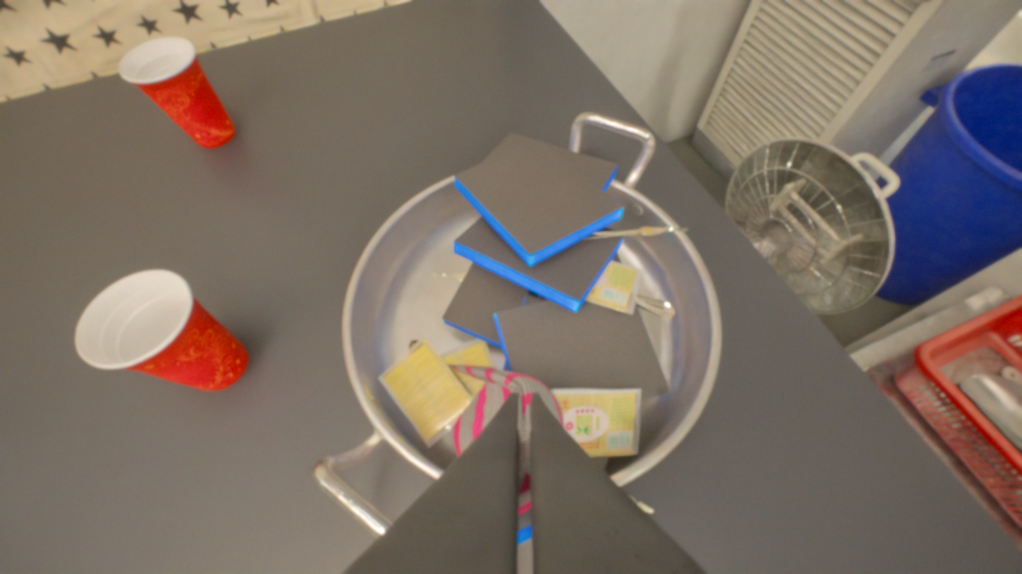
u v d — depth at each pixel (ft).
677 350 1.319
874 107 3.304
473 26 2.261
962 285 2.622
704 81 4.463
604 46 3.625
